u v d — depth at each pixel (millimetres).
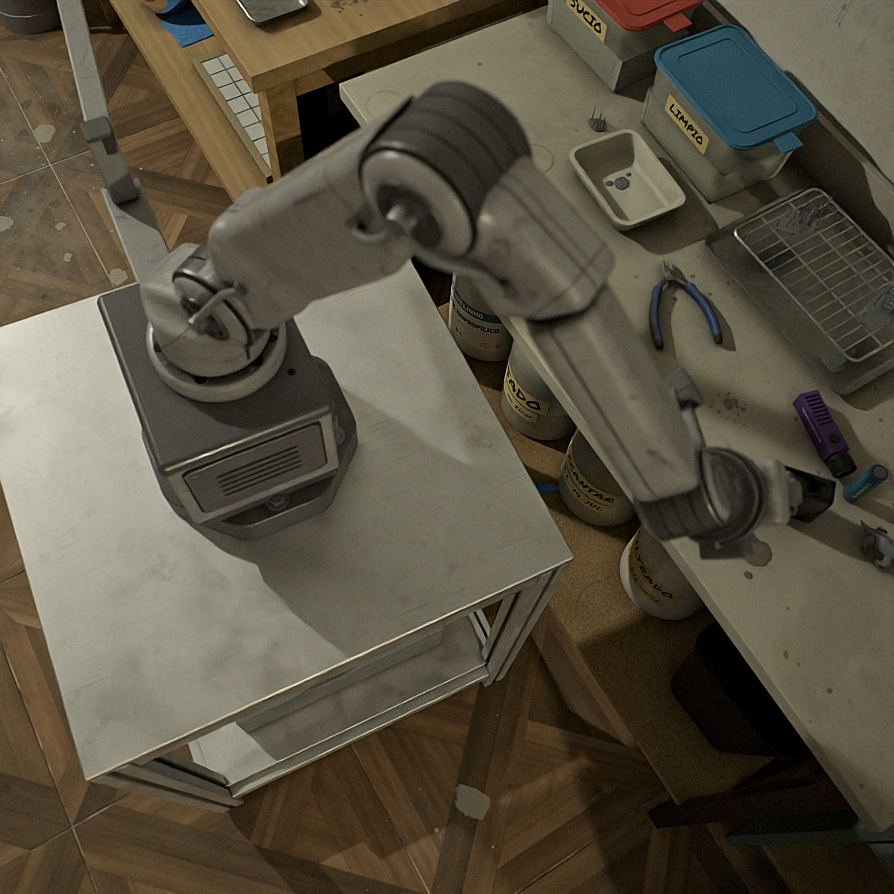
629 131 1125
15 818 1494
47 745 1547
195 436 765
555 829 1527
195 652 896
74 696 872
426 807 1533
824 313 1050
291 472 865
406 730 1587
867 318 996
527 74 1202
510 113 401
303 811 1521
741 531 584
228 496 849
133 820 1502
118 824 1498
